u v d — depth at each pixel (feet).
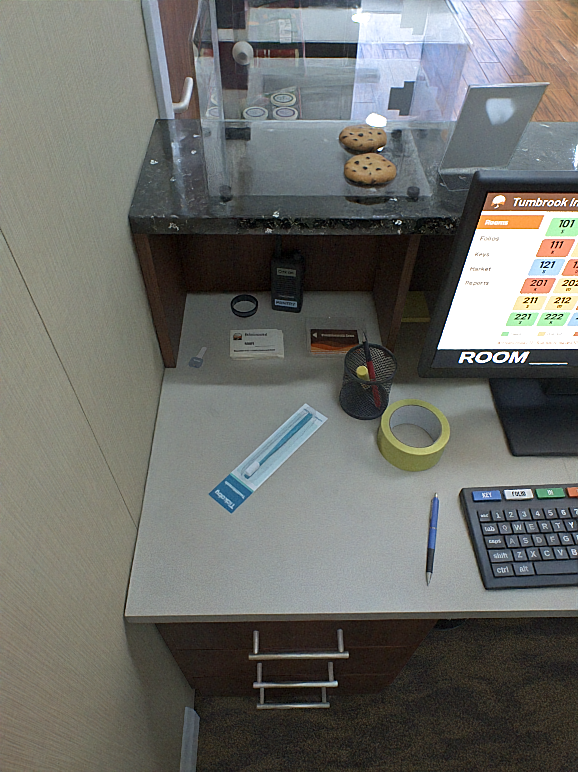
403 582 2.442
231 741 4.173
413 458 2.705
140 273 2.682
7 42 1.359
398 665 3.404
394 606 2.377
